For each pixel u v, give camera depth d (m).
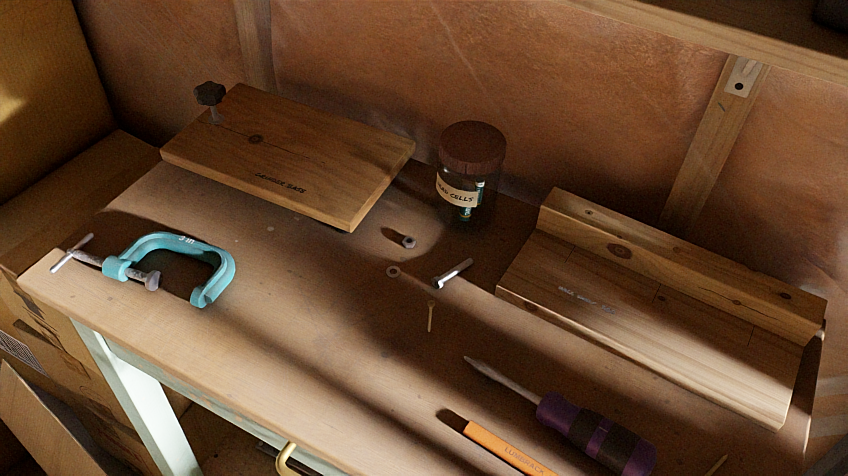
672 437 0.640
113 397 1.156
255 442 1.261
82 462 1.177
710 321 0.708
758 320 0.699
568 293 0.726
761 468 0.622
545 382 0.674
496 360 0.689
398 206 0.831
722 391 0.653
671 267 0.716
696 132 0.711
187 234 0.788
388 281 0.752
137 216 0.804
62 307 0.718
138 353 0.694
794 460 0.629
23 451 1.451
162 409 0.981
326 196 0.779
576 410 0.625
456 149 0.736
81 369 1.123
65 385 1.244
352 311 0.724
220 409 0.764
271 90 1.009
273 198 0.788
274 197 0.786
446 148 0.737
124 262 0.727
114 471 1.458
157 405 0.965
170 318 0.709
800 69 0.446
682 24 0.464
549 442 0.632
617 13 0.481
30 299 0.994
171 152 0.827
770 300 0.681
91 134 1.158
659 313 0.713
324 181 0.796
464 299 0.740
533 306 0.719
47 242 0.993
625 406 0.660
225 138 0.846
